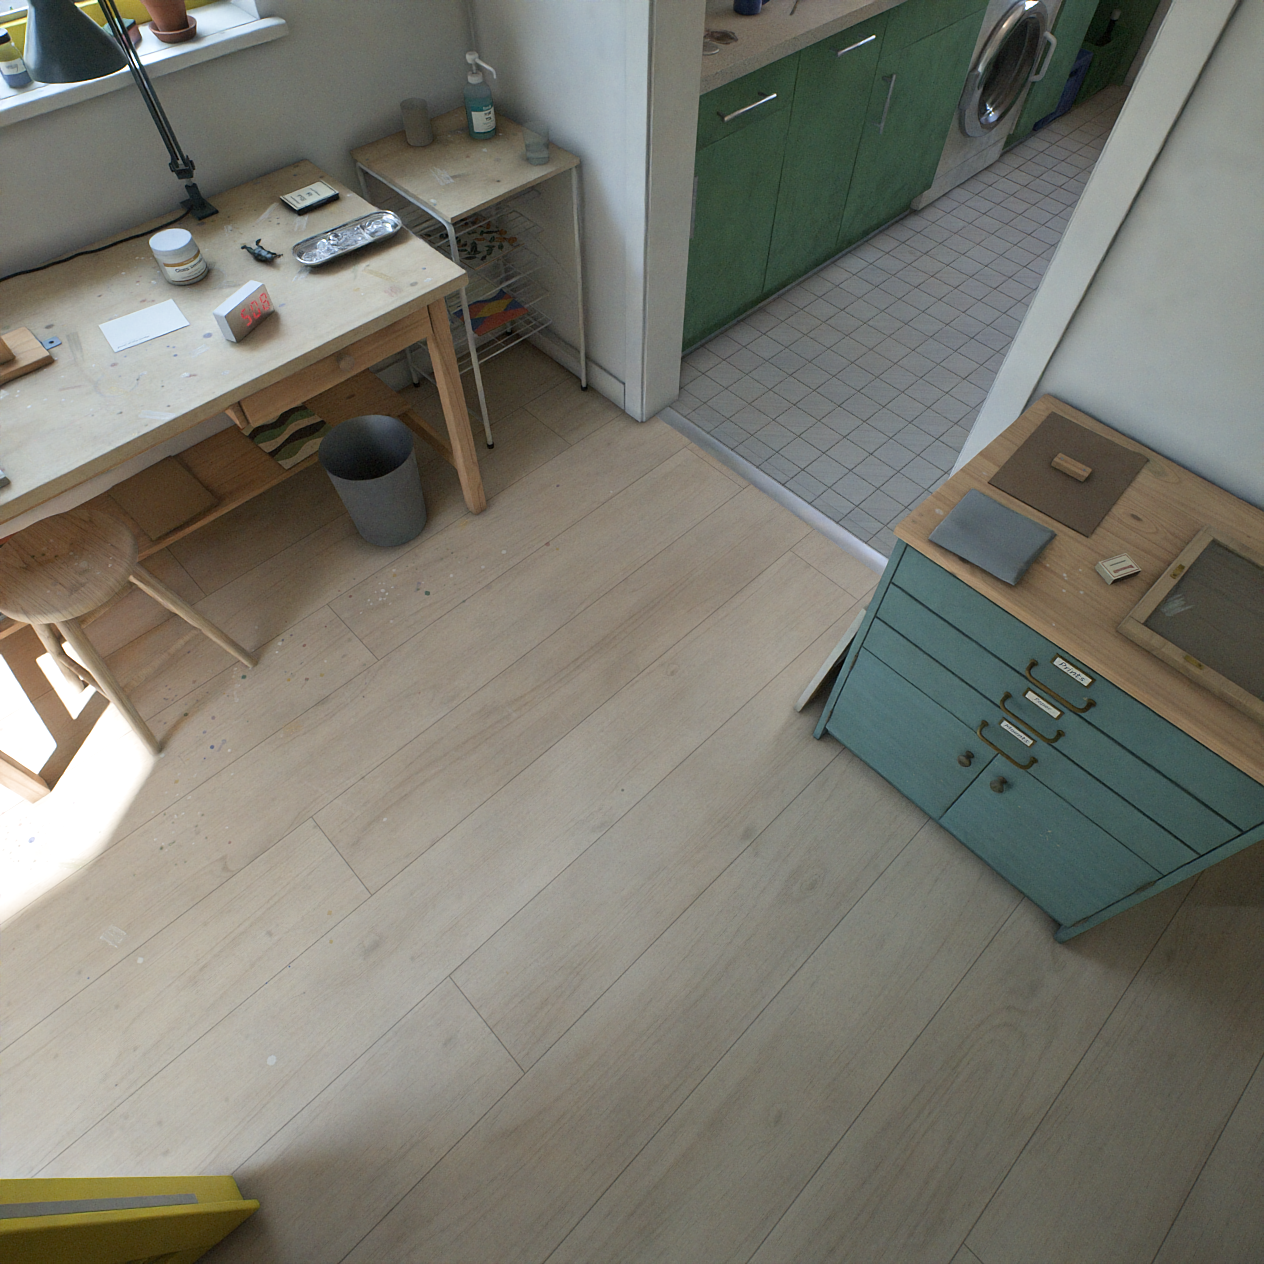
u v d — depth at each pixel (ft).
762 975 5.476
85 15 4.092
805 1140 4.953
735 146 7.272
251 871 5.836
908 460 8.201
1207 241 3.940
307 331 5.322
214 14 5.825
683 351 9.063
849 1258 4.637
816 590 7.281
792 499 7.878
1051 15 10.008
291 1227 4.694
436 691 6.671
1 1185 2.993
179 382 5.032
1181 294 4.154
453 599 7.190
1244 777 3.700
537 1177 4.837
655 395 8.311
